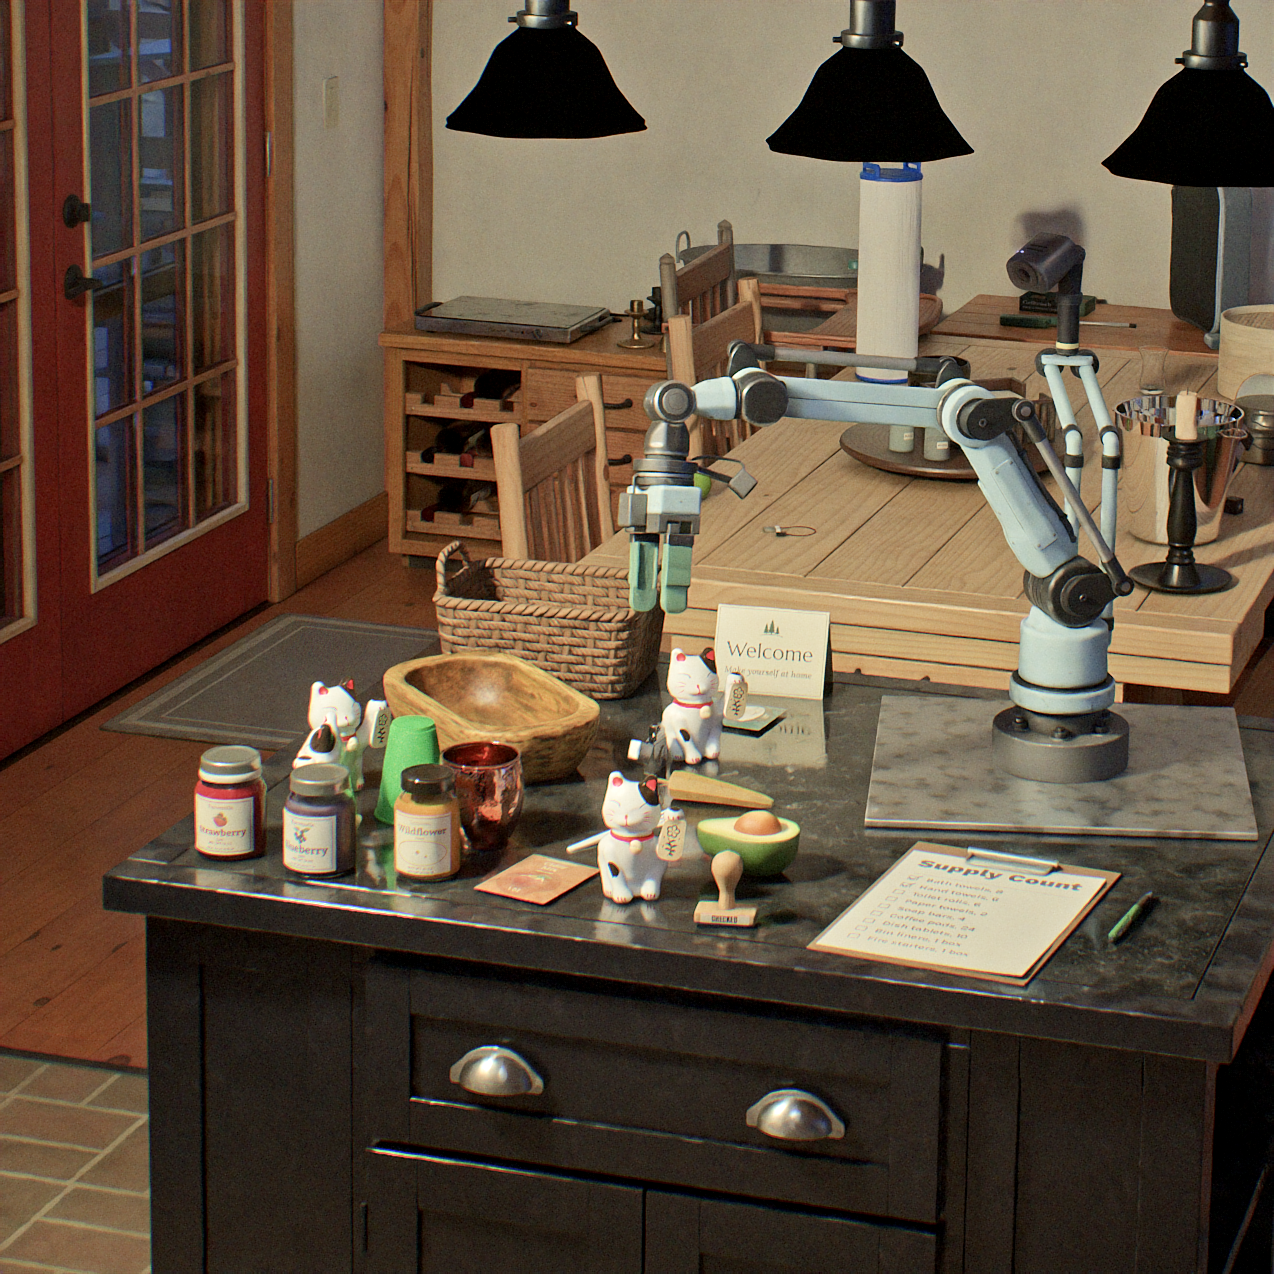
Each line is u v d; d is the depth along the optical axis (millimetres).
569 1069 3408
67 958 5579
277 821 3649
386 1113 3463
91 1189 4776
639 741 3785
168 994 3530
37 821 6194
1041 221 7687
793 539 5431
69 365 6618
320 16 7605
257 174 7355
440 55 8008
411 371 7816
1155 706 4087
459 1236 3474
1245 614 5095
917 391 3744
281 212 7441
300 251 7593
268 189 7410
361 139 7867
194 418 7165
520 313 7744
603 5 7879
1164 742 3957
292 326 7538
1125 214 7633
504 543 5503
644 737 3953
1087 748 3805
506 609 4066
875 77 3435
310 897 3438
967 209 7729
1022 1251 3330
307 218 7616
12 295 6402
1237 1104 3794
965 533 5495
